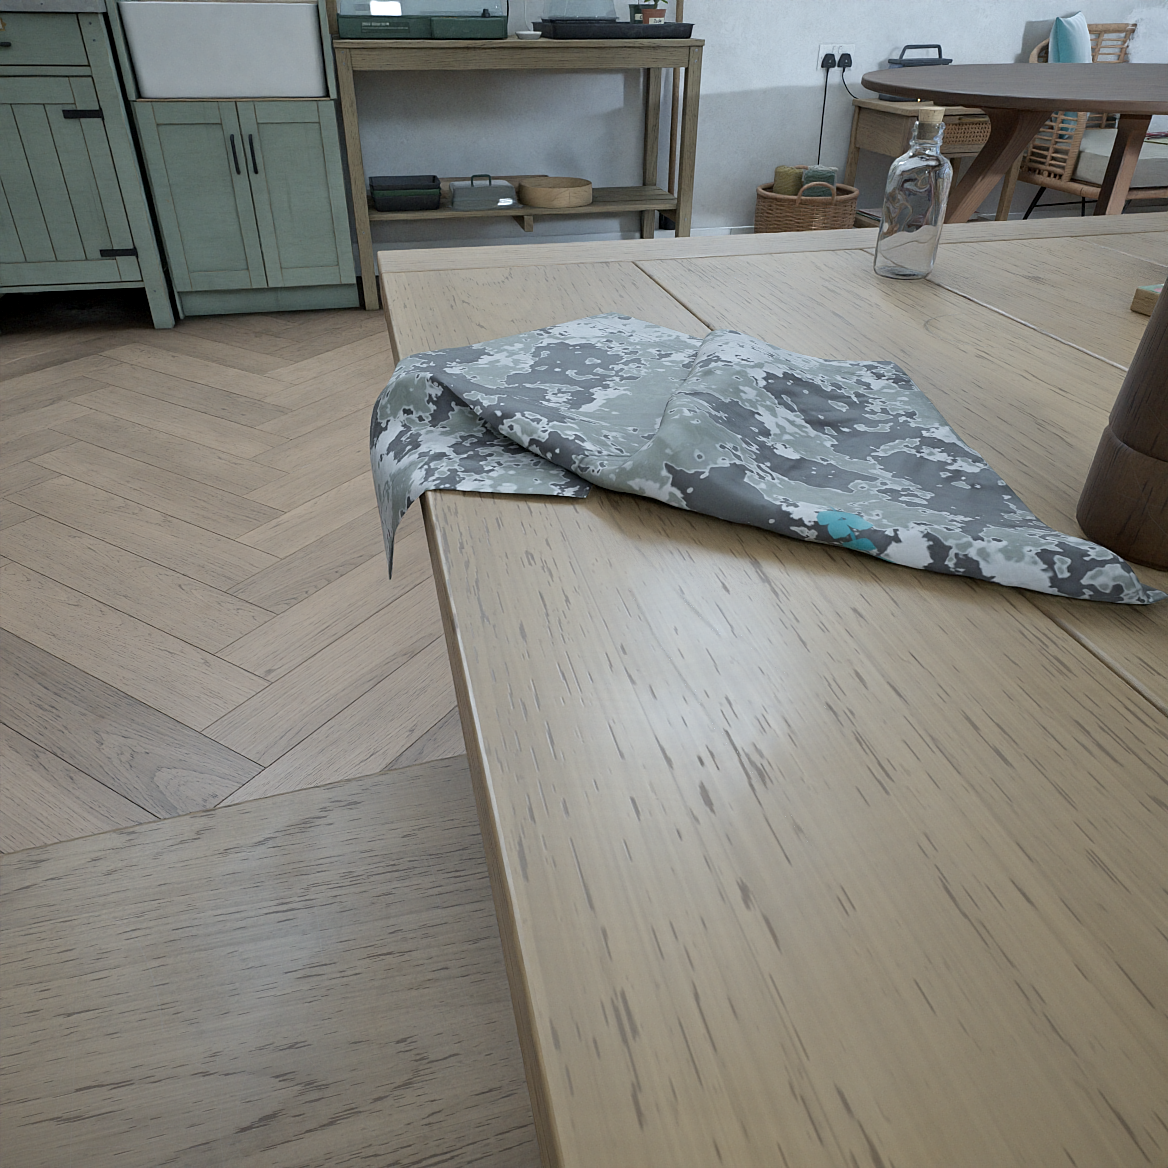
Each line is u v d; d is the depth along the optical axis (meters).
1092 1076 0.164
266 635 1.581
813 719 0.244
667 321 0.549
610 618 0.284
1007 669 0.263
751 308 0.573
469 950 0.527
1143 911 0.193
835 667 0.263
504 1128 0.445
